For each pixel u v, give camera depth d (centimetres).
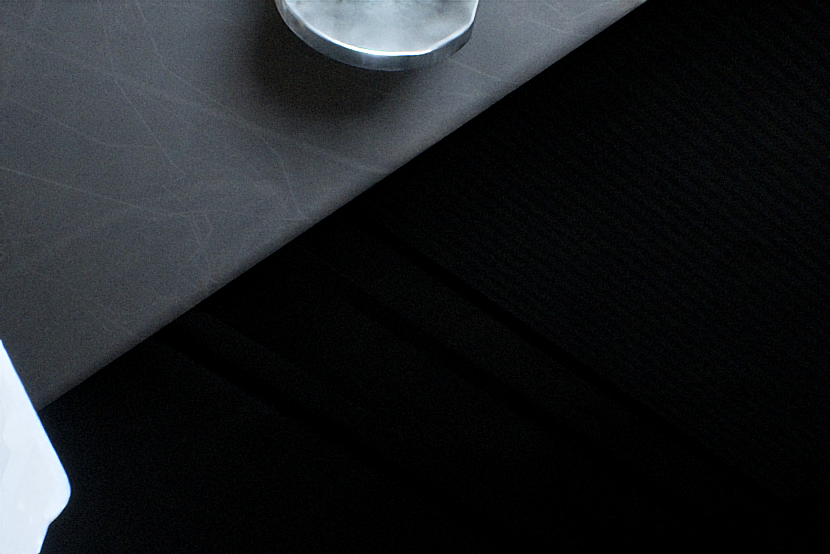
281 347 176.5
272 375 180.1
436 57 13.4
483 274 160.3
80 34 19.0
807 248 149.4
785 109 137.0
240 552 172.0
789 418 169.2
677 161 143.9
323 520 180.5
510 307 163.5
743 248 150.9
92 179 20.9
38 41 19.2
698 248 152.0
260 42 18.6
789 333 158.9
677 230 150.6
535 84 139.9
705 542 191.0
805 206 145.3
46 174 21.0
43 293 23.0
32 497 7.2
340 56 13.3
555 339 166.1
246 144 19.9
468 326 167.9
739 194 145.6
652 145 142.9
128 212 21.3
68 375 24.5
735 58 133.8
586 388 172.4
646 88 138.0
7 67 19.6
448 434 183.5
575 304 161.3
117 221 21.5
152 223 21.4
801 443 172.1
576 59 136.9
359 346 173.9
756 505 183.3
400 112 19.0
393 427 184.0
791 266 151.6
